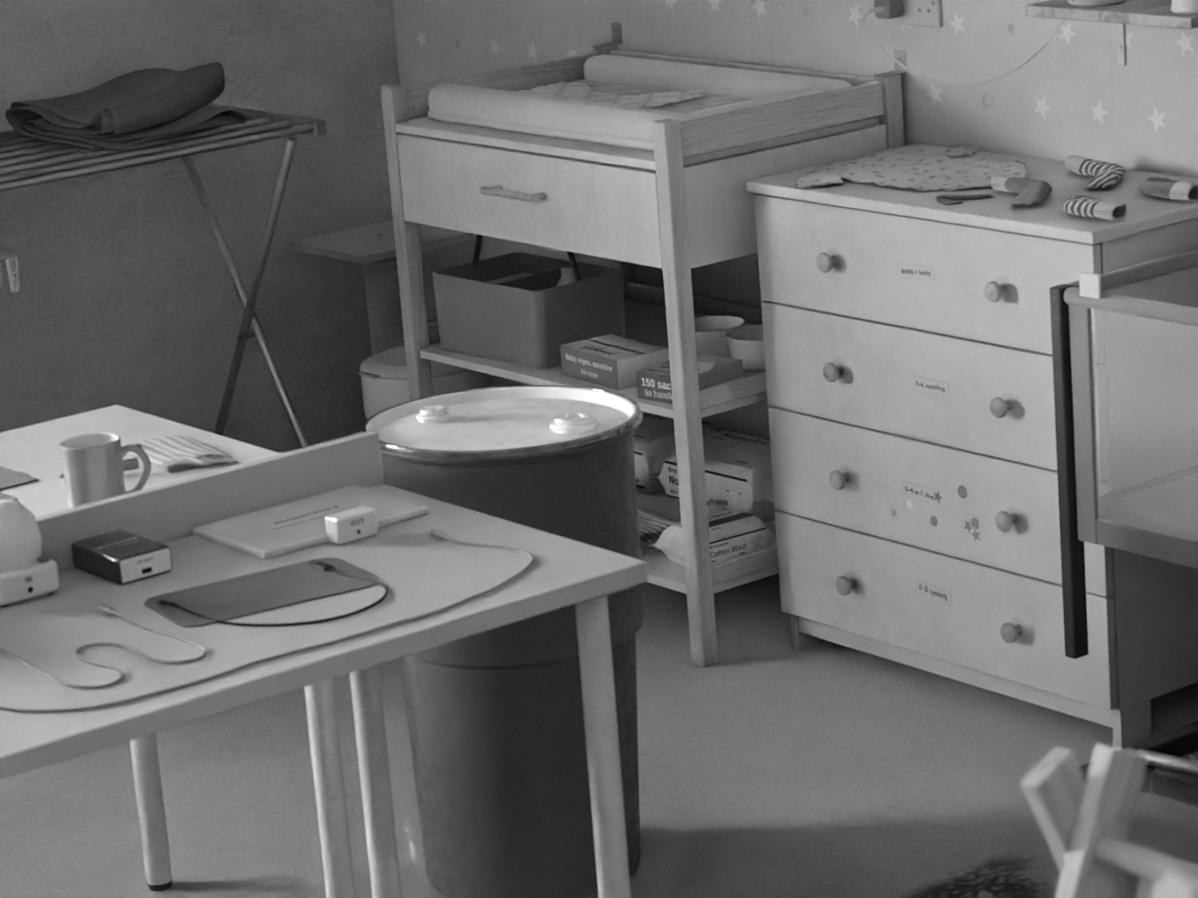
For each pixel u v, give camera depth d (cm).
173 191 689.0
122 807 537.4
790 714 555.8
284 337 711.5
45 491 445.2
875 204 540.4
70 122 632.7
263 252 650.4
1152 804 504.3
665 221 562.9
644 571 392.7
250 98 696.8
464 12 693.8
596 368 596.2
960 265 528.6
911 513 551.5
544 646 468.6
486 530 410.6
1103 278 495.2
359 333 723.3
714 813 514.7
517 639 467.8
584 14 661.1
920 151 576.4
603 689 395.8
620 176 570.5
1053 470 523.1
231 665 366.6
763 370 595.7
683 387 569.2
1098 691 524.9
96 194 678.0
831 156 582.7
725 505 618.5
